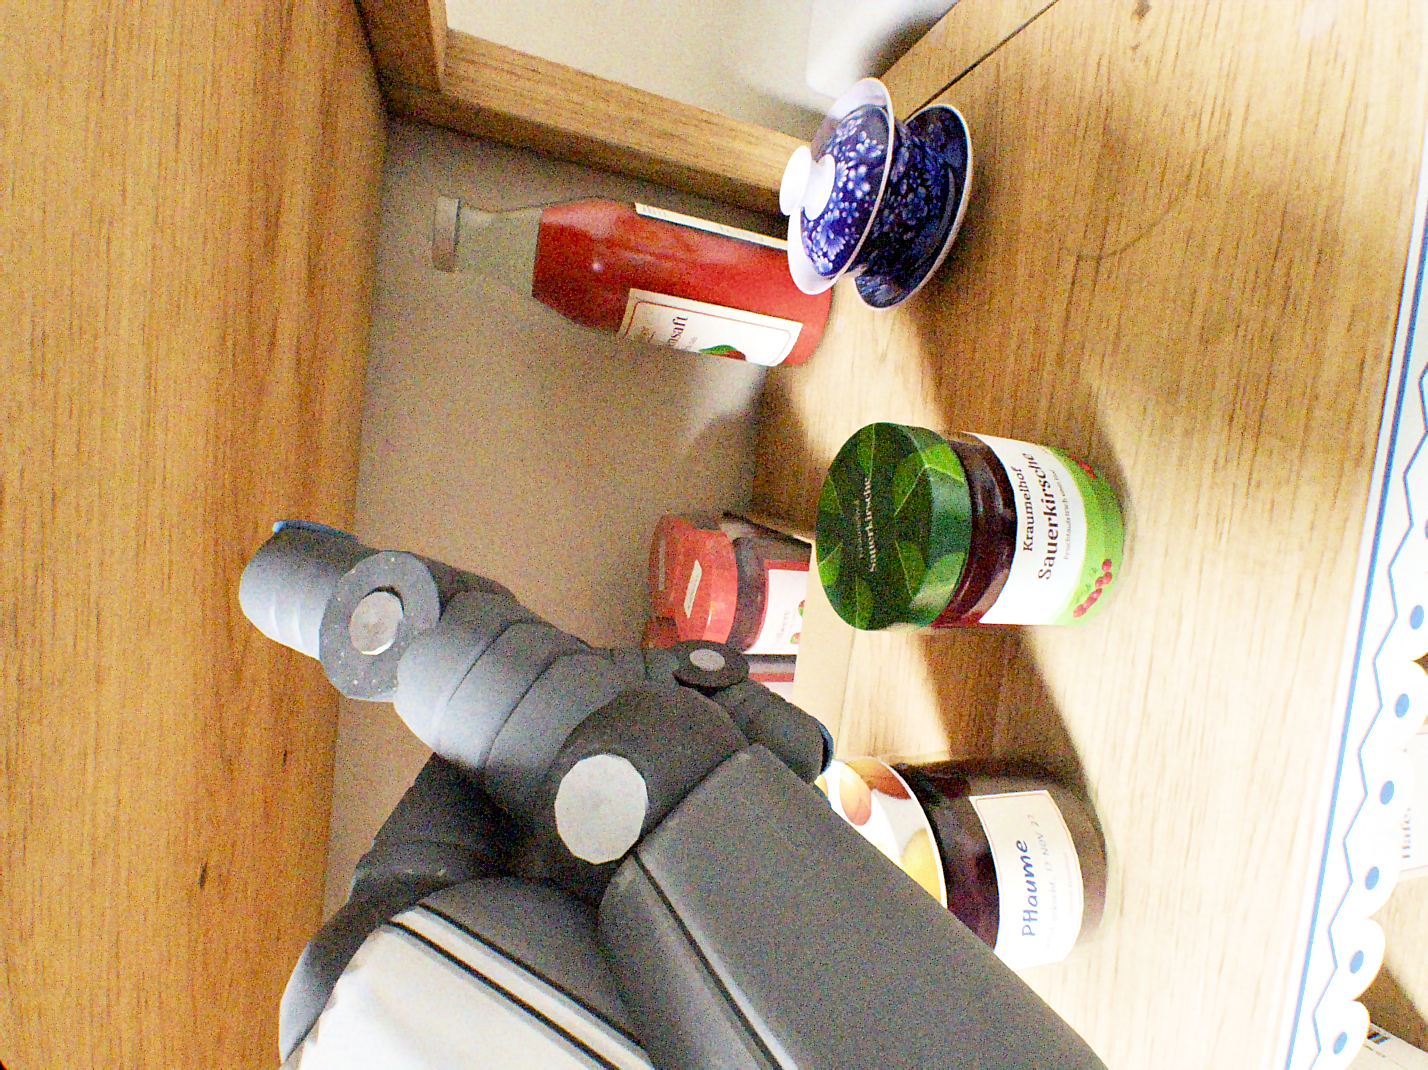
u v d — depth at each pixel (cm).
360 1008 6.8
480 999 6.8
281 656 30.7
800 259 36.0
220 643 23.1
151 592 17.9
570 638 10.4
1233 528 19.3
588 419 50.6
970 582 21.6
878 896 7.1
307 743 37.3
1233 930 18.5
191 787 21.8
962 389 31.3
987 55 31.8
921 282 31.5
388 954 7.2
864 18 39.4
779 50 53.2
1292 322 18.4
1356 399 16.9
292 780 34.7
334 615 10.4
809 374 46.8
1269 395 18.8
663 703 8.7
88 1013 16.6
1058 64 27.3
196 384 19.4
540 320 48.8
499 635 9.6
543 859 8.5
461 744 9.0
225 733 24.4
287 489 29.2
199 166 18.4
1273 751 17.9
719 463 54.7
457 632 9.6
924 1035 6.0
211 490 21.2
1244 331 19.5
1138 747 21.5
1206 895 19.2
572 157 47.1
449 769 10.5
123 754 17.3
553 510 50.3
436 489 47.3
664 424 52.7
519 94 42.3
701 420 53.8
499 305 47.7
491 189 46.8
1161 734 20.8
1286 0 19.2
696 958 6.5
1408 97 16.3
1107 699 22.7
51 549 13.6
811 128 54.8
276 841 32.7
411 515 46.9
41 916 14.3
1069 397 25.3
